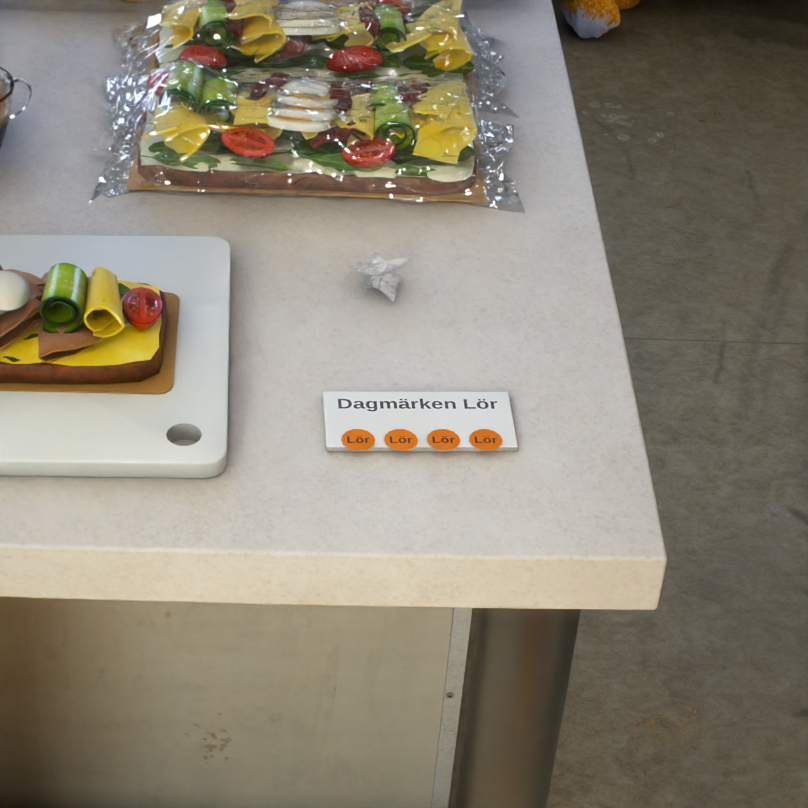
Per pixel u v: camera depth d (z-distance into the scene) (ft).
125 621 6.202
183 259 4.100
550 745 4.044
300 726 6.534
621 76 10.998
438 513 3.605
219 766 6.651
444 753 6.644
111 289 3.785
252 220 4.294
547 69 4.885
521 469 3.712
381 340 3.991
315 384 3.871
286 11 4.746
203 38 4.685
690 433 8.608
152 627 6.222
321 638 6.276
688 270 9.564
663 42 11.349
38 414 3.691
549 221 4.358
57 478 3.616
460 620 6.246
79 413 3.700
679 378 8.904
